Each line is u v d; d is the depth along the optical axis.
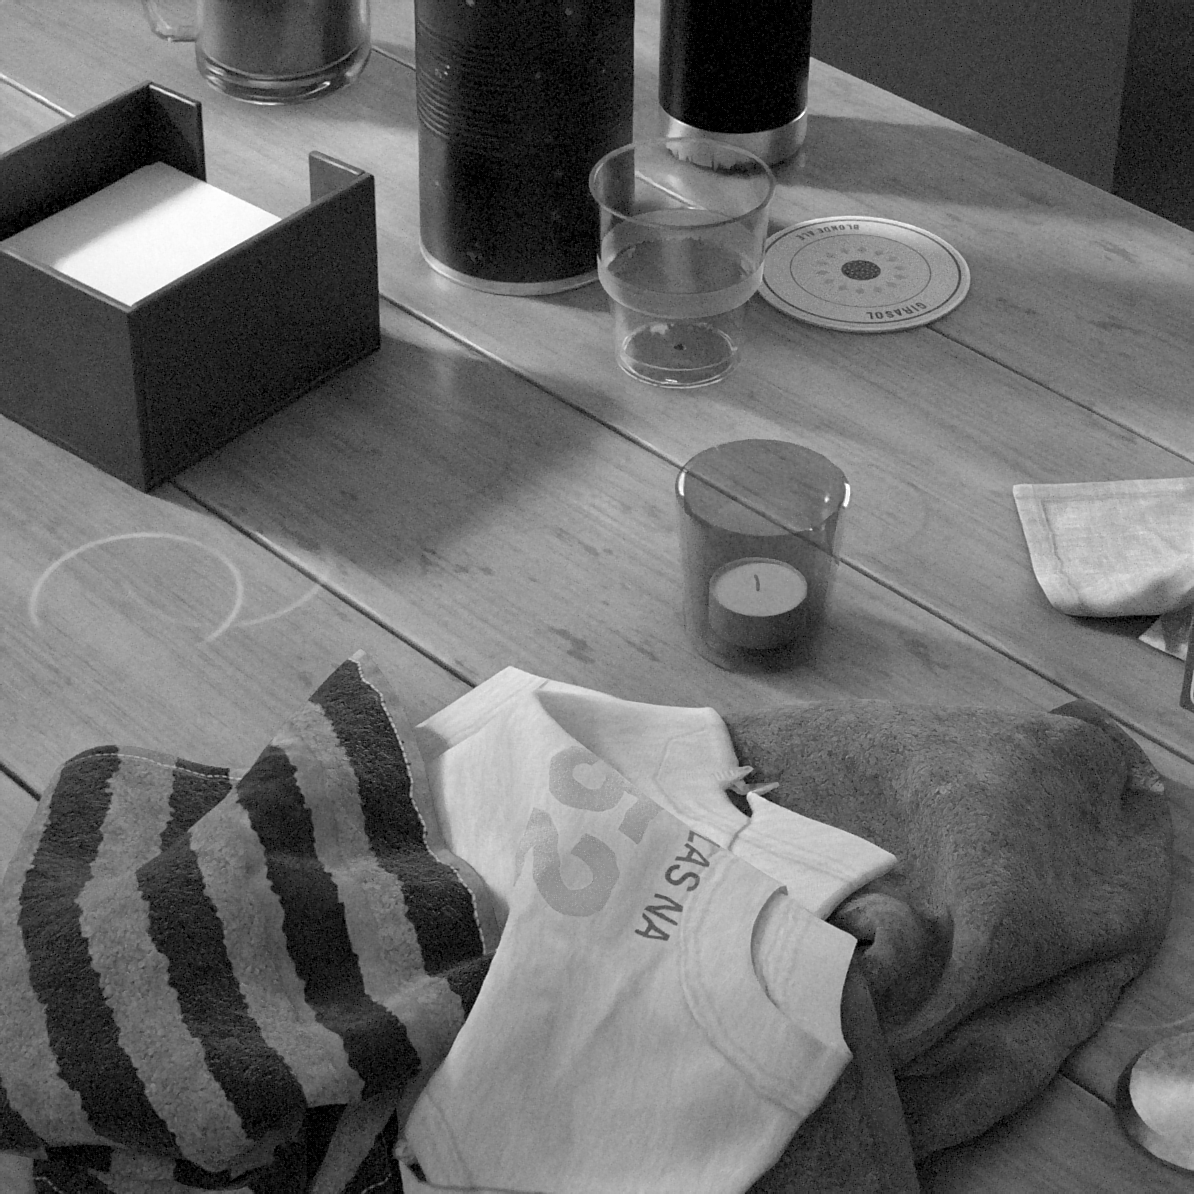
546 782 0.970
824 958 0.927
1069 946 0.979
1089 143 2.819
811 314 1.353
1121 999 1.014
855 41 2.612
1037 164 1.480
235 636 1.153
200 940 0.940
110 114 1.317
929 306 1.363
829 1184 0.913
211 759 1.094
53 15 1.581
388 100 1.509
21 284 1.212
